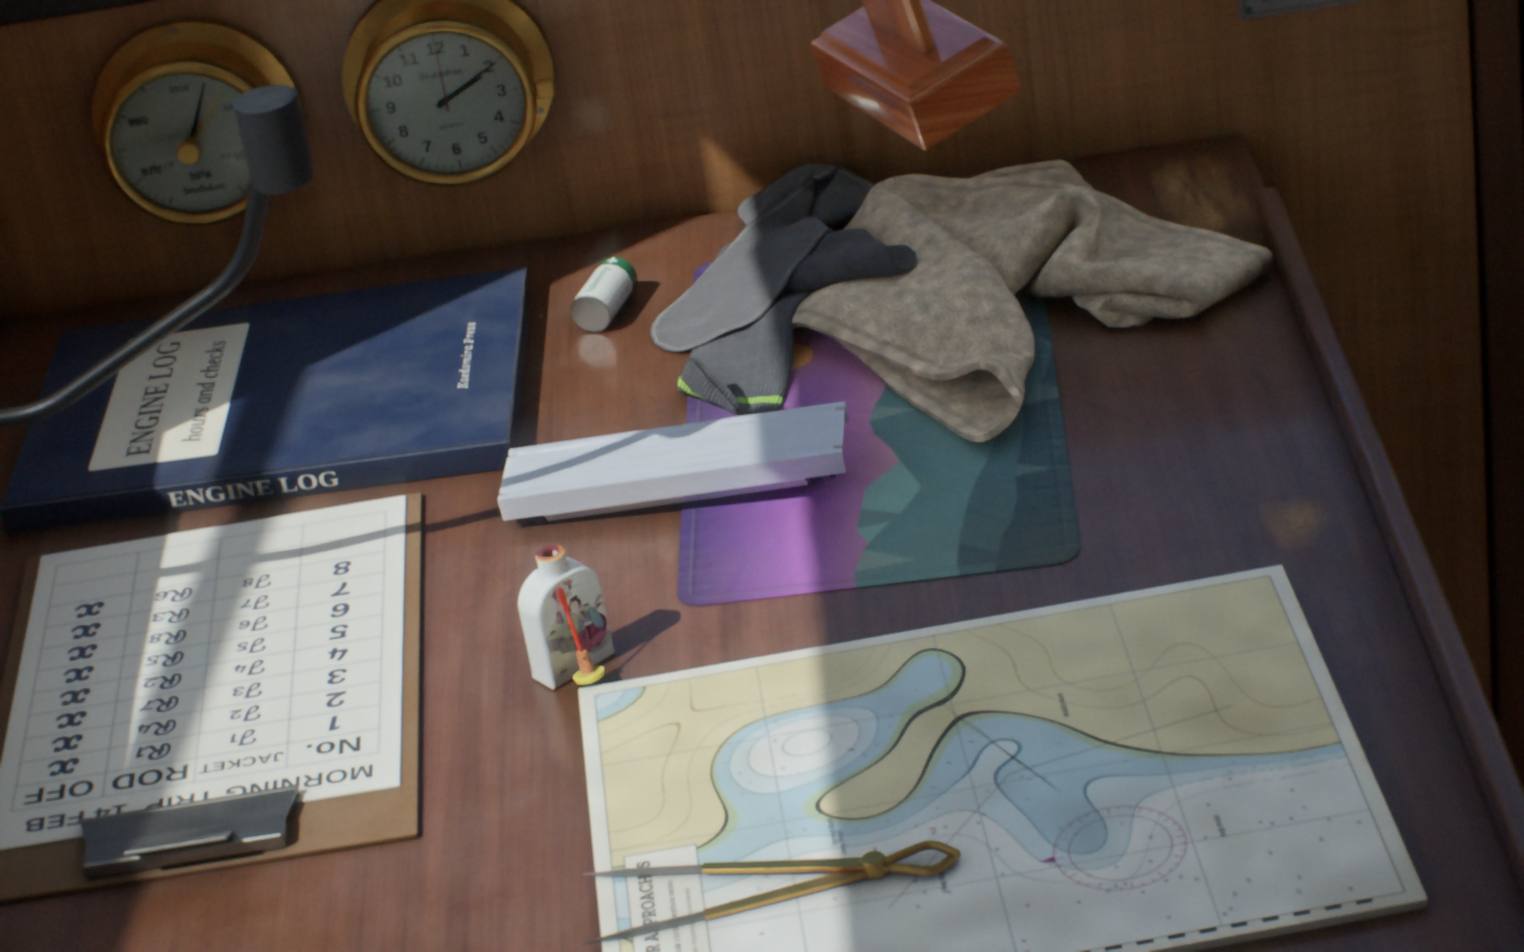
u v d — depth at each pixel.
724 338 1.925
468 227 2.088
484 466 1.845
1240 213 1.984
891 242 1.955
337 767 1.614
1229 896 1.431
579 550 1.763
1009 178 2.016
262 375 1.946
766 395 1.868
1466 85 2.070
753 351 1.905
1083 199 1.914
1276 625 1.601
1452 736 1.515
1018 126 2.070
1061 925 1.431
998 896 1.454
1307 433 1.759
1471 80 2.080
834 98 2.054
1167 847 1.467
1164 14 2.035
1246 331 1.861
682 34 2.026
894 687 1.603
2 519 1.859
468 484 1.839
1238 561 1.664
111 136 1.991
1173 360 1.845
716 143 2.066
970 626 1.638
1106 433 1.788
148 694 1.693
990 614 1.655
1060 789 1.514
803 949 1.442
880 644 1.636
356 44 2.010
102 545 1.832
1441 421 2.199
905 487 1.769
